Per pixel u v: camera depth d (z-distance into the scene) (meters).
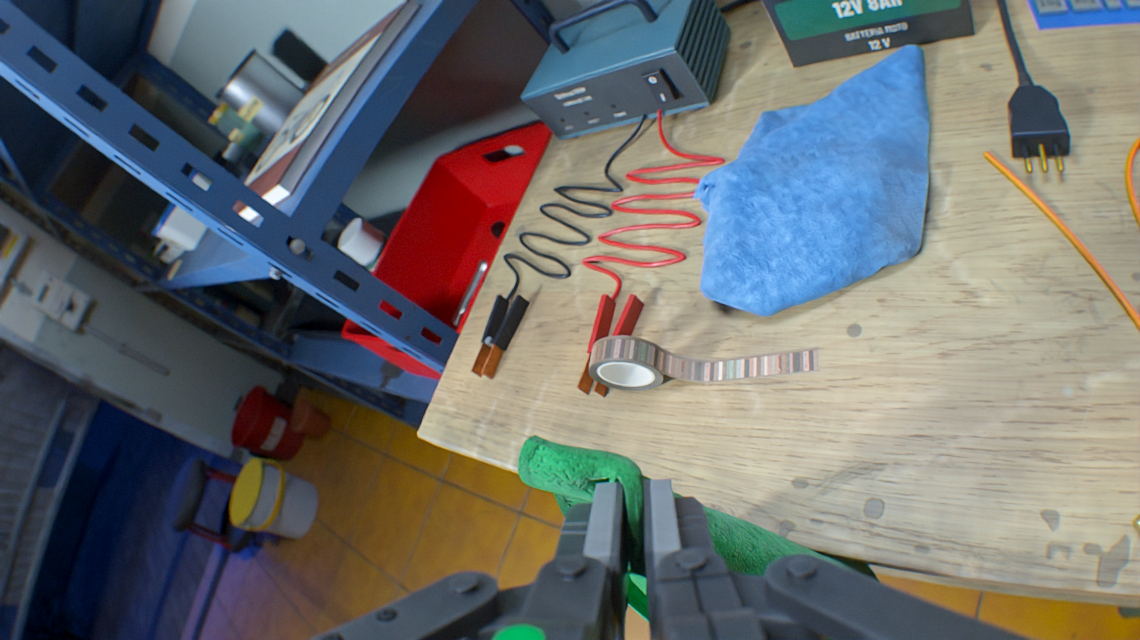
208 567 2.189
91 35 0.591
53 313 1.535
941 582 0.504
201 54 0.943
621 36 0.436
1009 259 0.220
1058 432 0.170
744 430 0.274
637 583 0.124
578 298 0.406
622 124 0.478
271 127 0.792
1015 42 0.256
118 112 0.296
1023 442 0.180
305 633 1.516
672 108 0.437
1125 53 0.203
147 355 1.884
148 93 1.184
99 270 1.727
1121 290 0.172
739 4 0.476
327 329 1.233
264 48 0.870
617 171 0.458
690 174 0.400
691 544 0.101
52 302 1.531
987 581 0.167
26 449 1.989
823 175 0.293
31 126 0.615
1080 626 0.482
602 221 0.436
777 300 0.282
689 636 0.061
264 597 1.764
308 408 1.980
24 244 1.458
